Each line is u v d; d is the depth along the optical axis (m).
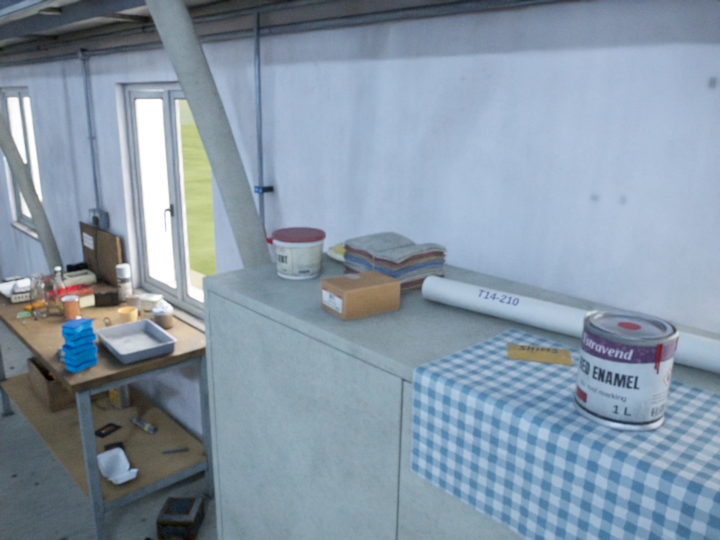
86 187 3.606
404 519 0.956
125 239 3.302
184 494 2.867
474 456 0.814
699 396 0.802
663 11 1.146
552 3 1.304
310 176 2.023
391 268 1.206
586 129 1.300
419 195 1.684
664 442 0.692
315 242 1.290
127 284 3.114
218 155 1.622
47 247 3.656
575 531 0.716
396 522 0.974
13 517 2.685
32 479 2.956
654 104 1.189
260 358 1.192
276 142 2.128
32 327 2.785
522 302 1.044
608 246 1.311
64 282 3.335
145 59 2.750
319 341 1.040
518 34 1.376
